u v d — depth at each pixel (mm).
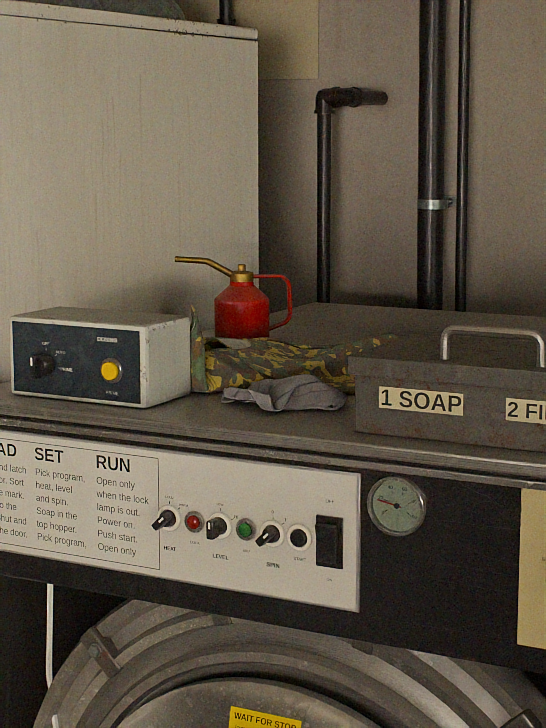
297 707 1497
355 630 1454
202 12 2977
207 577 1526
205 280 2299
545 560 1343
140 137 2099
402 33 2780
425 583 1409
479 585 1382
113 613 1666
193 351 1652
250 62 2376
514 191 2722
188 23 2193
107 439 1564
